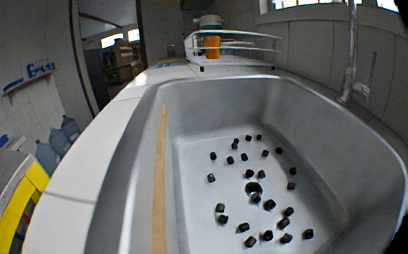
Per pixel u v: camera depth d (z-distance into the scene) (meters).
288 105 0.298
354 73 0.112
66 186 0.071
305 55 0.309
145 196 0.094
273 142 0.334
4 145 0.339
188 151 0.343
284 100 0.311
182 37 1.324
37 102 0.963
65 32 1.009
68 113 1.564
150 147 0.144
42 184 0.119
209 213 0.197
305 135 0.243
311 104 0.218
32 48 0.731
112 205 0.063
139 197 0.082
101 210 0.059
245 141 0.354
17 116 0.627
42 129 1.037
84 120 1.671
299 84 0.254
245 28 0.629
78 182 0.077
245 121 0.386
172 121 0.343
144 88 0.287
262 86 0.338
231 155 0.317
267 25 0.447
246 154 0.295
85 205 0.061
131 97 0.242
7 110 0.474
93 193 0.070
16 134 0.596
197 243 0.151
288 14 0.300
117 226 0.051
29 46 0.668
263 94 0.350
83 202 0.063
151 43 1.344
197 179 0.266
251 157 0.302
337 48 0.177
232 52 0.758
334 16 0.135
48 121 1.164
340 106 0.144
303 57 0.320
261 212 0.181
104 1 2.427
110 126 0.151
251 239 0.133
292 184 0.198
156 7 1.137
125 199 0.068
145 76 0.426
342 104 0.151
